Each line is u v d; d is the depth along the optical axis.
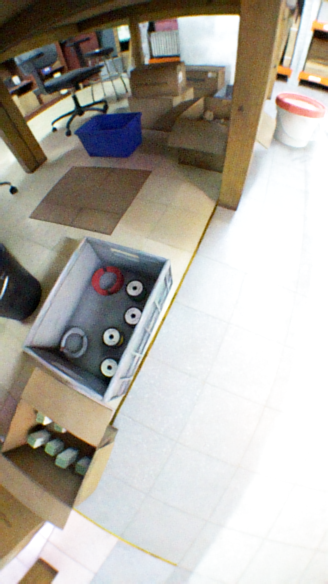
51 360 0.490
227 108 0.861
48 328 0.557
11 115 0.838
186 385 0.542
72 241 0.827
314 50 1.268
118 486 0.430
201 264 0.700
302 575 0.213
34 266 0.802
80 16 0.632
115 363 0.536
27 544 0.316
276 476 0.386
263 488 0.377
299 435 0.426
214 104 0.873
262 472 0.400
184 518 0.369
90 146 1.028
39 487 0.322
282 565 0.245
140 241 0.775
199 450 0.457
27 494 0.316
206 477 0.419
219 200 0.772
